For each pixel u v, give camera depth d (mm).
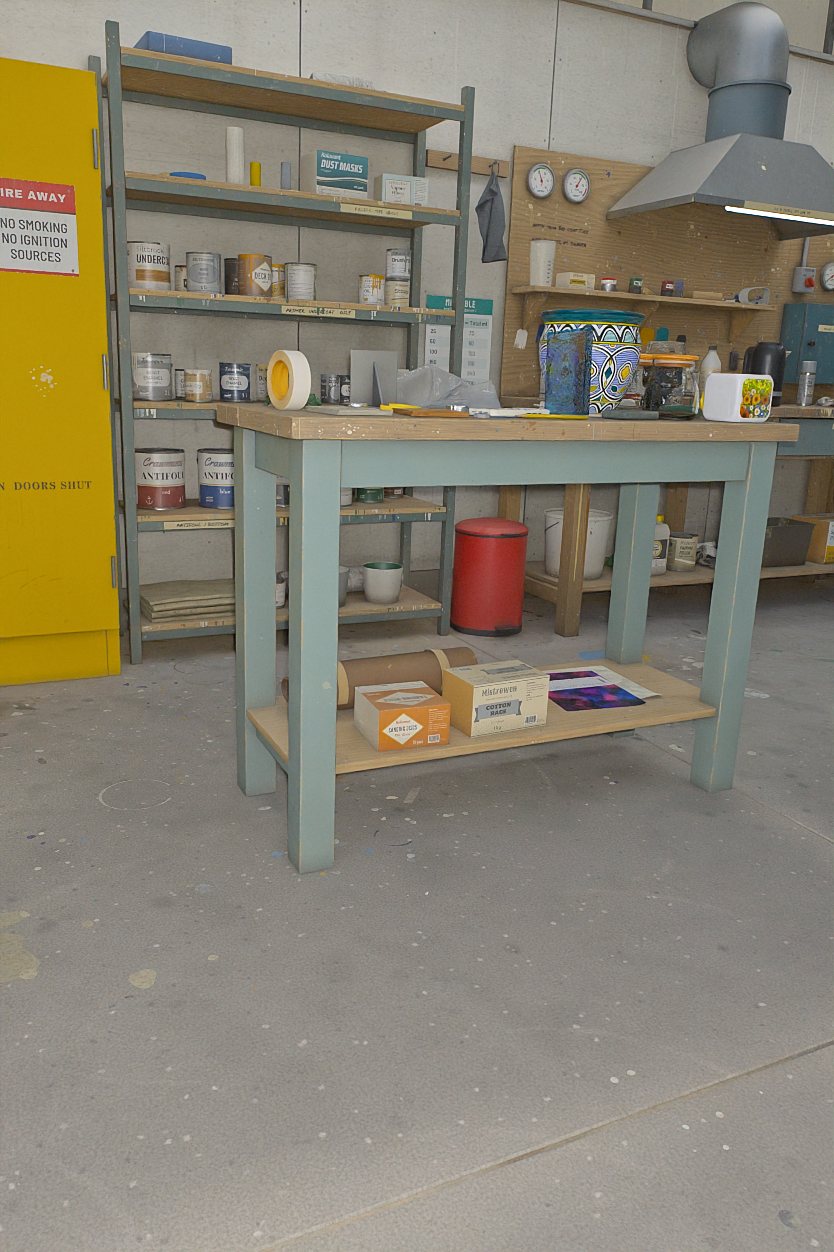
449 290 3787
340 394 3387
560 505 4263
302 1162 1214
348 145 3481
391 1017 1493
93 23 3045
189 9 3152
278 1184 1179
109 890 1822
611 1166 1225
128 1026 1450
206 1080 1347
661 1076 1387
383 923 1747
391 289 3447
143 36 2819
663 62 3946
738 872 1977
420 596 3749
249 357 3514
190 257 3062
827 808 2294
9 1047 1397
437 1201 1164
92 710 2759
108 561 2935
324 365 3643
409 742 1986
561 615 3727
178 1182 1177
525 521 4204
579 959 1660
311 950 1657
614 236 4018
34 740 2526
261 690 2188
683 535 4160
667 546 4001
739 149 3651
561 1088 1357
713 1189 1196
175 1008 1495
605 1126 1296
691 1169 1225
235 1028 1455
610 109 3895
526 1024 1488
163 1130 1256
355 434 1694
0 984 1537
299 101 3169
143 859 1941
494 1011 1516
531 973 1616
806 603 4471
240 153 3022
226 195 2955
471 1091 1345
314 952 1652
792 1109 1333
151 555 3537
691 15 4212
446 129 3623
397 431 1727
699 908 1836
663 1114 1315
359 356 2076
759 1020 1518
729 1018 1520
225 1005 1506
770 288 4440
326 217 3429
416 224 3513
